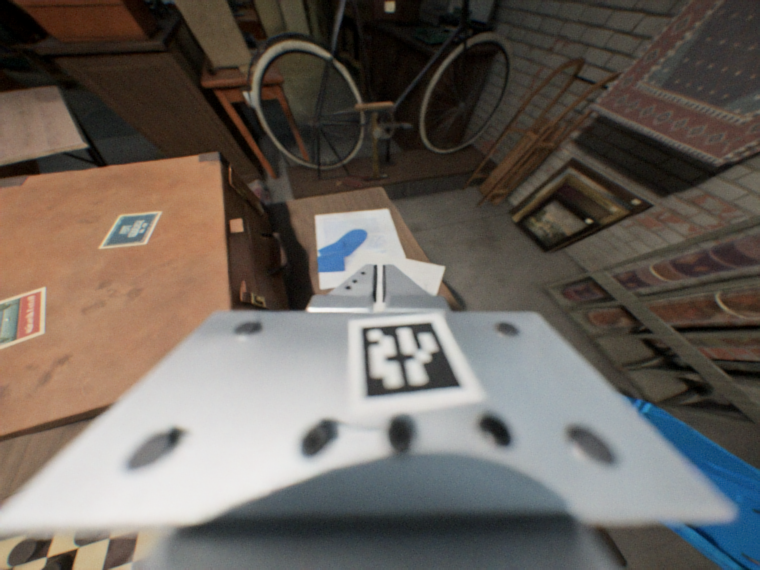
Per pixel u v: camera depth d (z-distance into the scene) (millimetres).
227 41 1133
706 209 800
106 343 183
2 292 208
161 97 1108
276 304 296
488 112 1526
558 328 1089
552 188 1239
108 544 210
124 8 842
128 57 954
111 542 211
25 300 203
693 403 913
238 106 1888
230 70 1194
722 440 844
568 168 1168
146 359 176
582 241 1255
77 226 258
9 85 2587
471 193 1697
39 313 196
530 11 1081
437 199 1650
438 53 1022
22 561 199
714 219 792
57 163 1851
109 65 962
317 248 438
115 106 1096
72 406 157
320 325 51
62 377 168
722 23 515
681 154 807
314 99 2730
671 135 647
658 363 921
